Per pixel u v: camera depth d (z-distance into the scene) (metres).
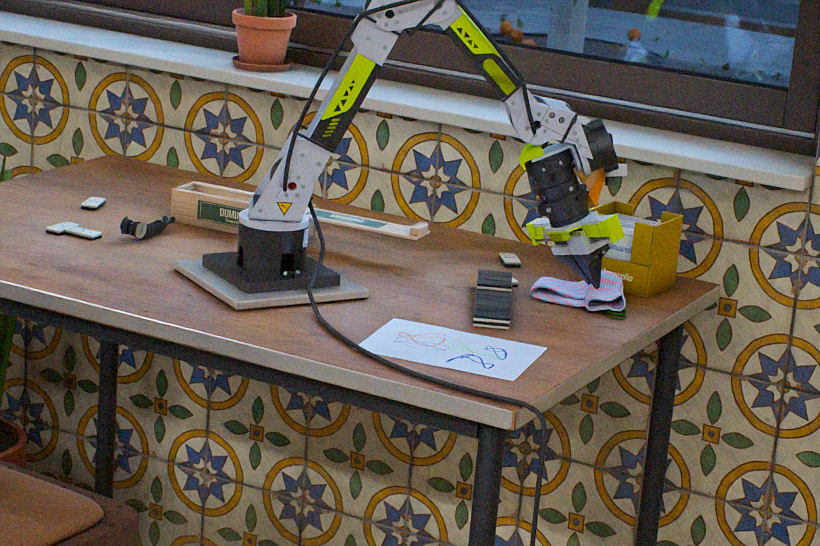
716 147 2.931
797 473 2.915
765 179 2.807
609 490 3.071
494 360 2.440
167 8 3.481
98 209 2.986
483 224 3.079
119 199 3.054
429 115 3.045
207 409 3.413
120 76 3.354
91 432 3.549
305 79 3.187
